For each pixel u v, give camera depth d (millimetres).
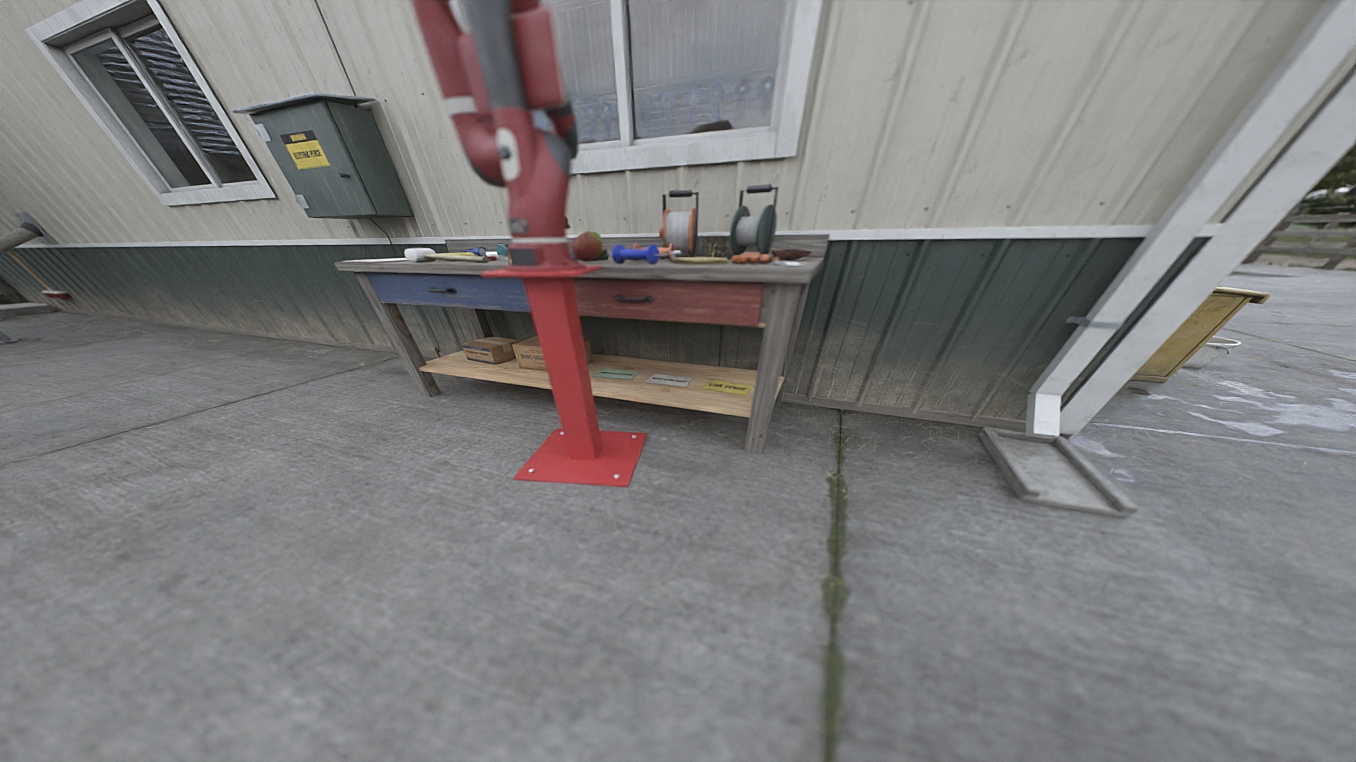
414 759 620
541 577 949
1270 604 855
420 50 1508
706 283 1111
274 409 1924
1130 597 876
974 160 1164
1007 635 798
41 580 961
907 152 1203
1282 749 617
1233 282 5974
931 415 1708
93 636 822
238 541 1077
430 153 1768
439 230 2007
